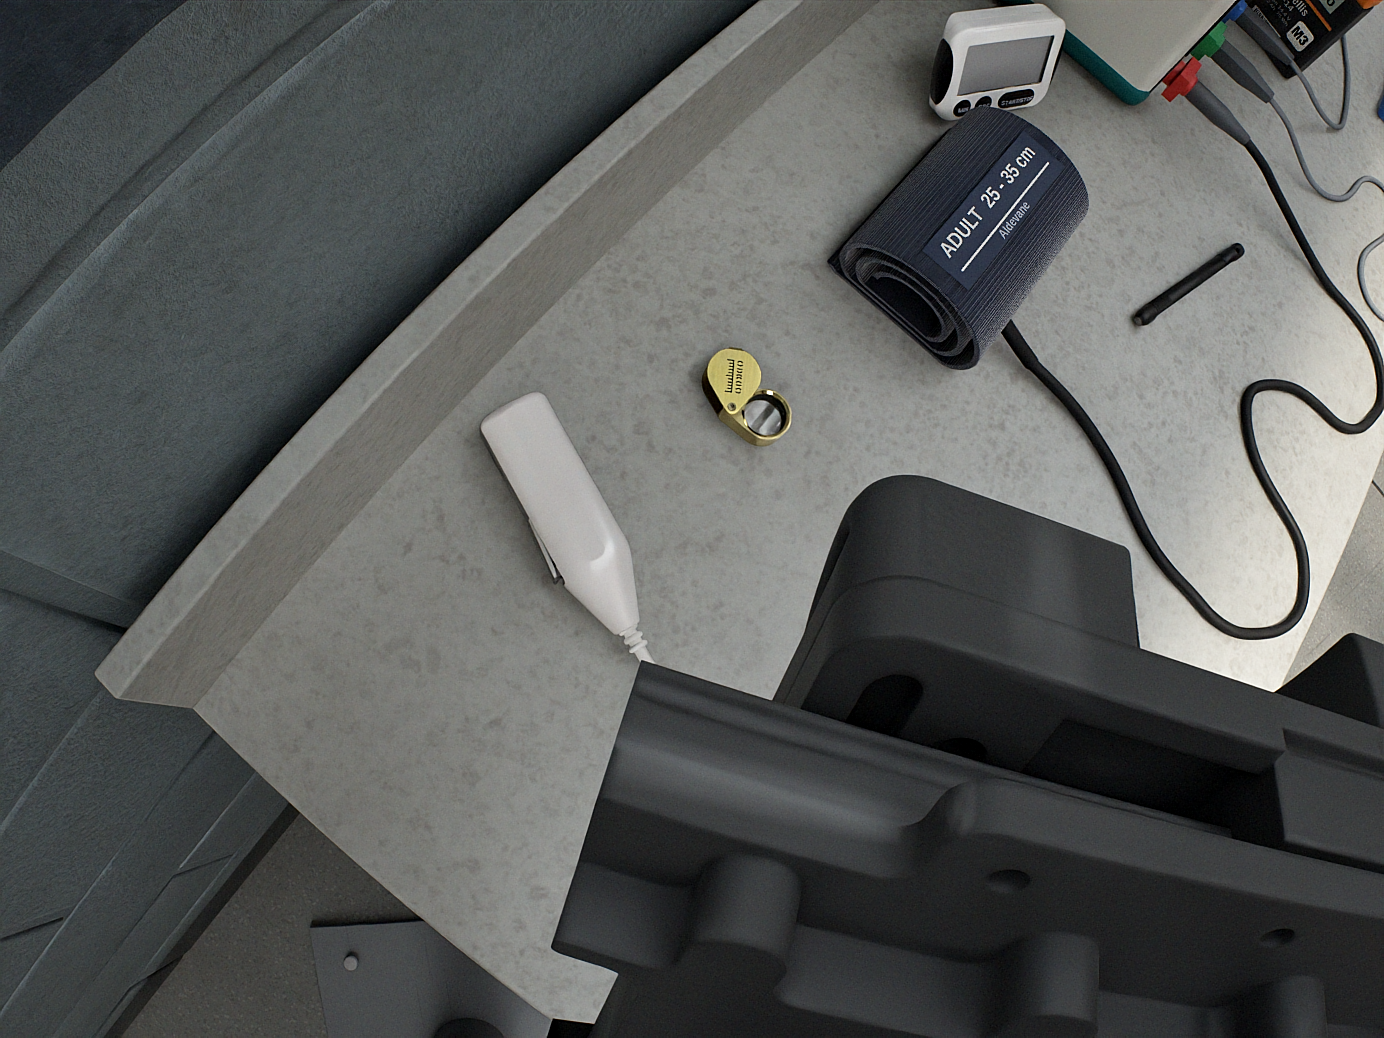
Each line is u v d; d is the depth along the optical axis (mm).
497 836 450
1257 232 602
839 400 520
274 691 445
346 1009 1168
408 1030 1177
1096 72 585
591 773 463
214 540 358
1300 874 51
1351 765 61
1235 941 54
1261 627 541
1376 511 1616
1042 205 508
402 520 471
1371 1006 58
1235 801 62
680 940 56
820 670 62
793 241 534
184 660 382
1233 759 60
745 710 61
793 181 542
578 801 459
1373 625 1566
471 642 466
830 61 565
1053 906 54
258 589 410
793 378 518
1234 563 545
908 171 557
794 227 536
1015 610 61
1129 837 51
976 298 489
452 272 395
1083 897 53
